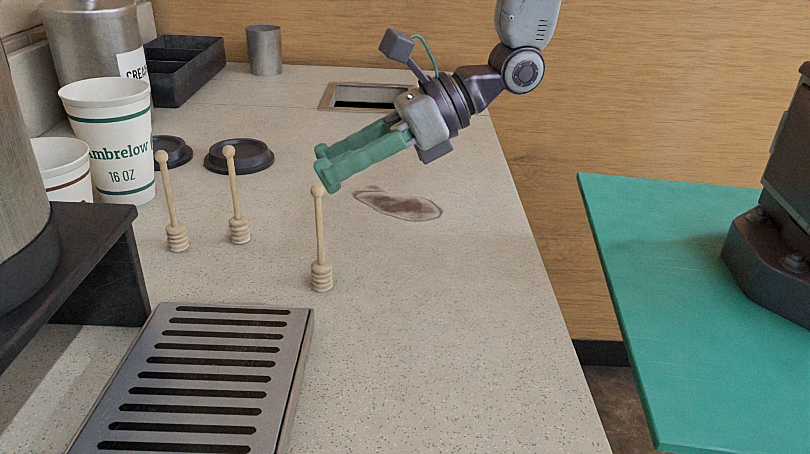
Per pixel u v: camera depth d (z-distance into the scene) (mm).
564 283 1592
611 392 1646
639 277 618
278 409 393
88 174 552
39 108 853
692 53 1278
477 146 893
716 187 828
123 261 460
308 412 421
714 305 579
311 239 633
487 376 461
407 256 611
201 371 421
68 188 529
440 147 598
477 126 973
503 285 571
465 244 637
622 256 653
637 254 659
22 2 835
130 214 441
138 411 386
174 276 562
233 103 1025
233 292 543
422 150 597
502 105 1341
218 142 814
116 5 814
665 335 535
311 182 758
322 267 540
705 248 677
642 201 779
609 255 654
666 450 432
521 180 1436
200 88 1094
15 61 796
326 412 422
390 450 395
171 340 448
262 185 744
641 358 506
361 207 702
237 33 1264
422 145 567
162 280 555
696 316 562
